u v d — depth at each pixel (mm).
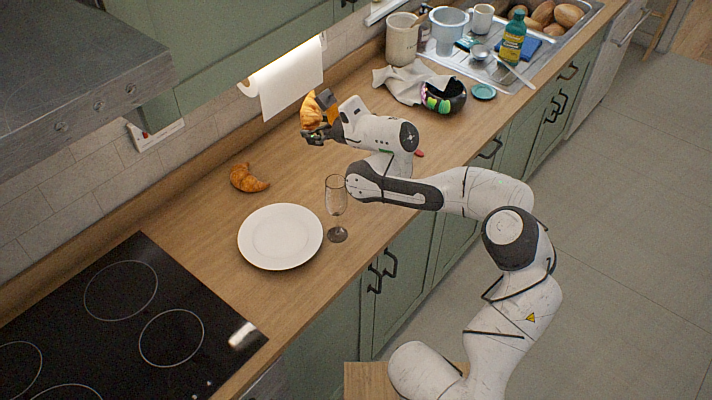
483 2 2377
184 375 1217
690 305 2379
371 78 1995
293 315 1328
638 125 3205
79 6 716
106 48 717
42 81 669
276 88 1349
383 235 1498
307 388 1644
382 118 1256
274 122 1792
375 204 1575
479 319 985
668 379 2151
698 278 2475
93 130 725
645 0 2780
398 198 1180
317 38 1393
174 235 1495
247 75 1142
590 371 2172
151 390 1193
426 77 1951
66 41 696
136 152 1416
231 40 1069
